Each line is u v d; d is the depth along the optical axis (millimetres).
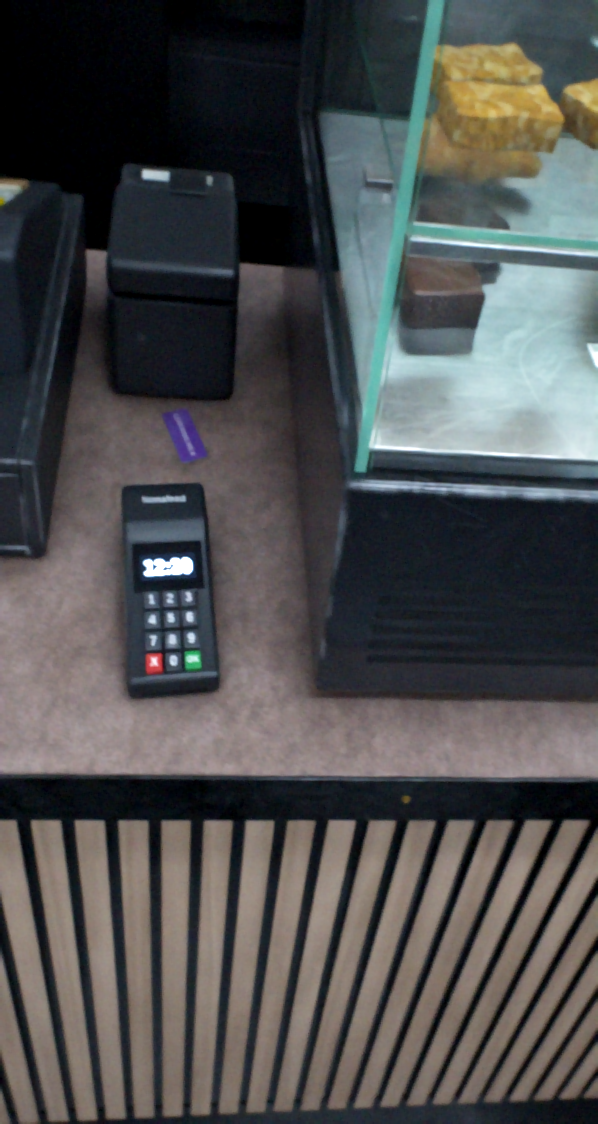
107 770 686
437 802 735
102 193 2579
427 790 724
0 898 871
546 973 1064
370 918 953
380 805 731
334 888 886
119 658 752
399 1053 1149
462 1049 1154
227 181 1001
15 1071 1085
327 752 722
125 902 870
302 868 859
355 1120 1307
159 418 947
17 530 781
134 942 919
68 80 2393
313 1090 1198
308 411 814
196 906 910
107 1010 1007
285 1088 1186
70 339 935
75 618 771
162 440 927
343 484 617
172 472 899
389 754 728
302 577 835
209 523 862
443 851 861
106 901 866
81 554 817
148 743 705
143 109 2451
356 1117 1300
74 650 751
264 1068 1140
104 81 2401
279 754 715
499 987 1052
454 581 671
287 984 1031
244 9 2423
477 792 731
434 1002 1063
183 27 2657
